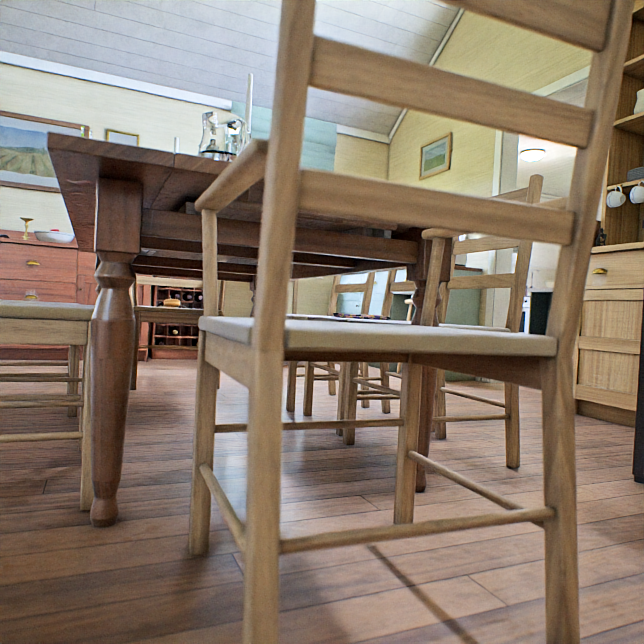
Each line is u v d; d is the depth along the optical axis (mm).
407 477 1151
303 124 567
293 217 580
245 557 597
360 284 2693
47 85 4229
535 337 746
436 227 663
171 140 4642
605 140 726
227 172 699
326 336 620
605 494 1469
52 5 3863
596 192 736
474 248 1909
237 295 4939
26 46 4071
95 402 1065
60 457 1543
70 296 3931
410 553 1038
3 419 1978
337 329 628
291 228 581
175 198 1216
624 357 2486
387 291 2497
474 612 839
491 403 1762
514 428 1672
